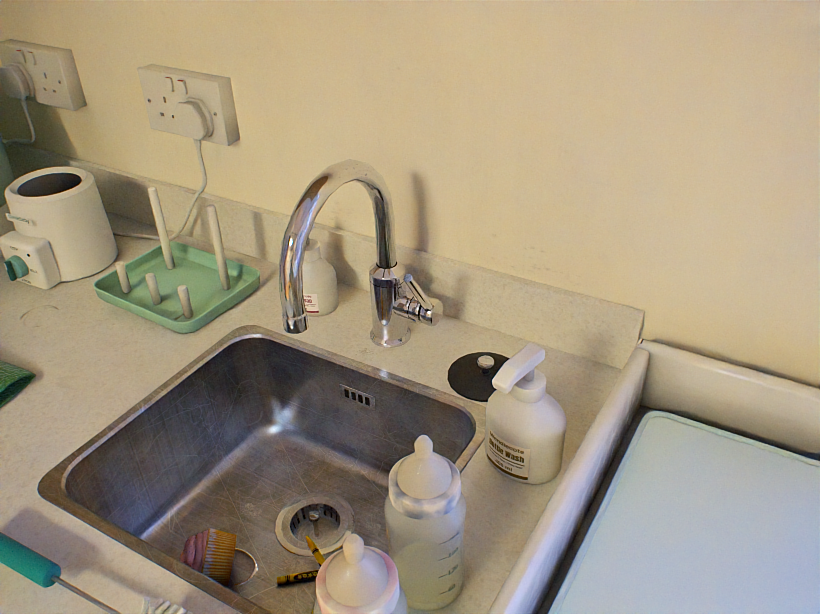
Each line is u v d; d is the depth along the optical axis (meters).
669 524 0.639
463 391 0.838
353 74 0.872
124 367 0.898
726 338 0.797
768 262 0.733
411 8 0.791
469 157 0.848
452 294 0.946
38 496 0.733
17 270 1.015
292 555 0.860
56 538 0.690
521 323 0.912
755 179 0.699
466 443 0.838
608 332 0.854
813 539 0.620
